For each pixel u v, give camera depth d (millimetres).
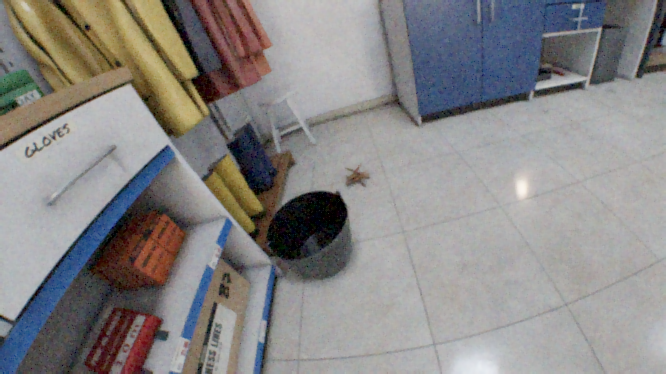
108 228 299
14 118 166
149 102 514
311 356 633
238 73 855
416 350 564
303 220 982
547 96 1331
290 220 942
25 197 175
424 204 978
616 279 457
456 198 942
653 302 359
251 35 807
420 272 749
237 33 781
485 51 1130
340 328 683
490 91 1297
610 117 955
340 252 768
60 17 352
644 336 323
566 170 827
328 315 730
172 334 383
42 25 317
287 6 1421
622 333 360
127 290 527
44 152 206
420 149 1298
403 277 756
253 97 1884
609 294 442
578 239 602
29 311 154
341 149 1574
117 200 327
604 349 360
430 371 509
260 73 1061
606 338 374
